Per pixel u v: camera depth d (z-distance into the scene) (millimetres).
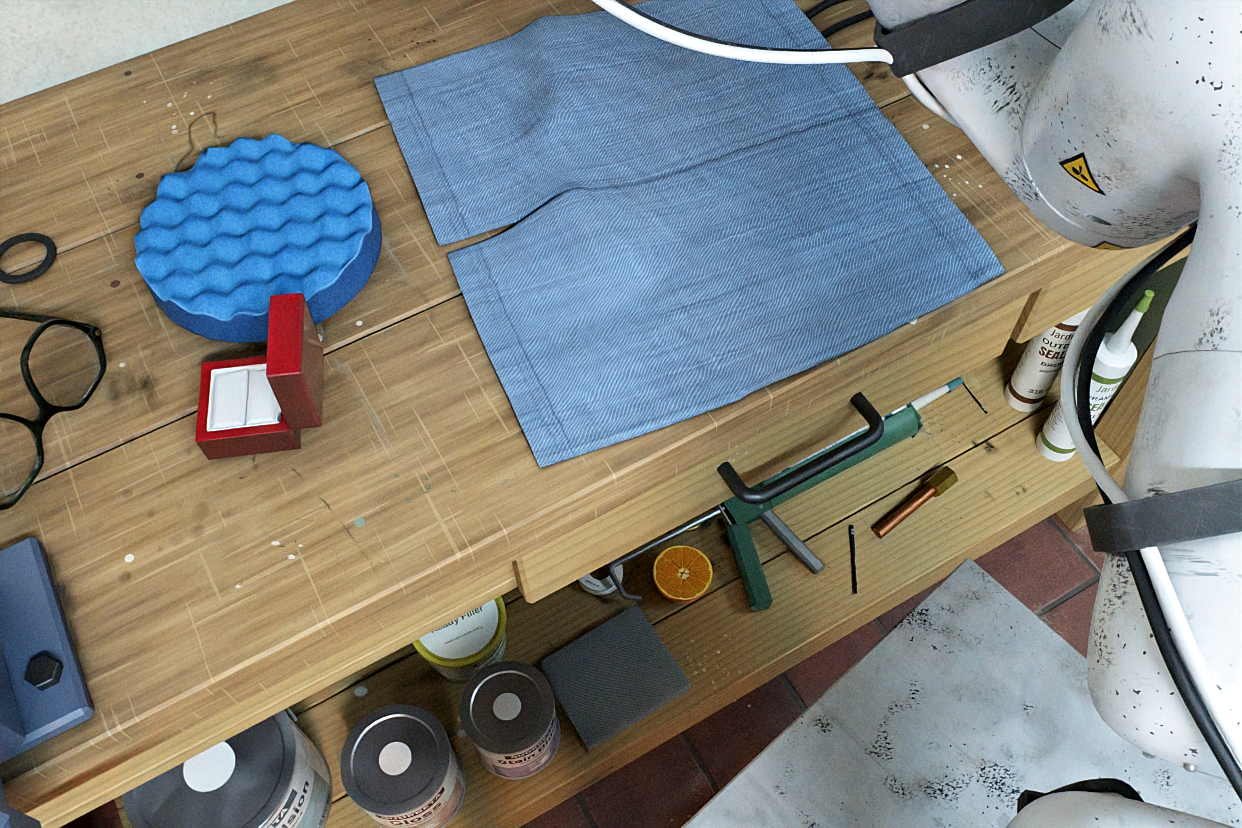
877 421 739
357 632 595
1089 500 1505
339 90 790
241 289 644
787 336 657
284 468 620
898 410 1387
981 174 732
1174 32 325
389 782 1087
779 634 1286
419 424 634
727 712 1448
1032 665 674
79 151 762
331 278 653
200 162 709
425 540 594
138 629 570
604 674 1246
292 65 805
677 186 725
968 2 428
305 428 635
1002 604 696
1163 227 422
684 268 687
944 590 702
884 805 631
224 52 815
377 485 613
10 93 811
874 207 711
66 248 715
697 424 630
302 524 601
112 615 574
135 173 749
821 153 737
